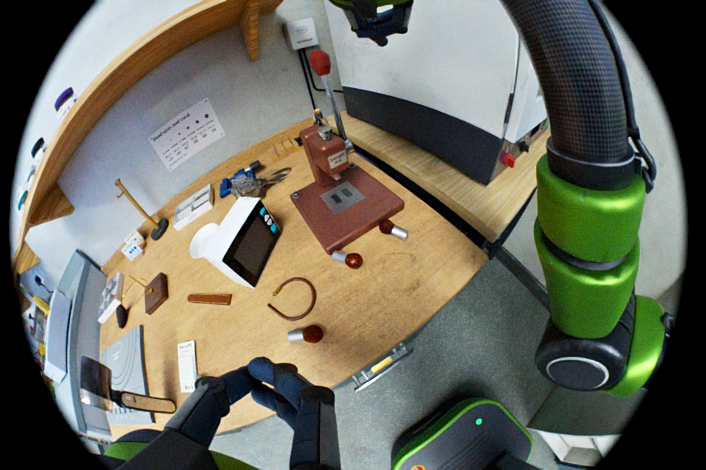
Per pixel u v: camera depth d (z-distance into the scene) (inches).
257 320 10.04
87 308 9.16
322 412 2.61
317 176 13.79
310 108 22.92
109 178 11.80
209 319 10.33
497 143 9.13
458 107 10.08
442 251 10.84
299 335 8.65
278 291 10.84
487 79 7.24
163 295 11.25
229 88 16.08
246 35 11.51
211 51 12.18
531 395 19.76
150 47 5.13
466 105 9.49
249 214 10.34
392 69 12.42
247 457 20.51
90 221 11.41
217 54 12.79
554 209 2.58
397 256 11.19
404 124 15.35
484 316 33.12
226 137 19.43
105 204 12.59
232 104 17.45
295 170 18.35
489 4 3.86
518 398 20.64
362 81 16.19
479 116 9.18
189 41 9.17
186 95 13.66
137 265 14.89
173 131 15.00
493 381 24.82
